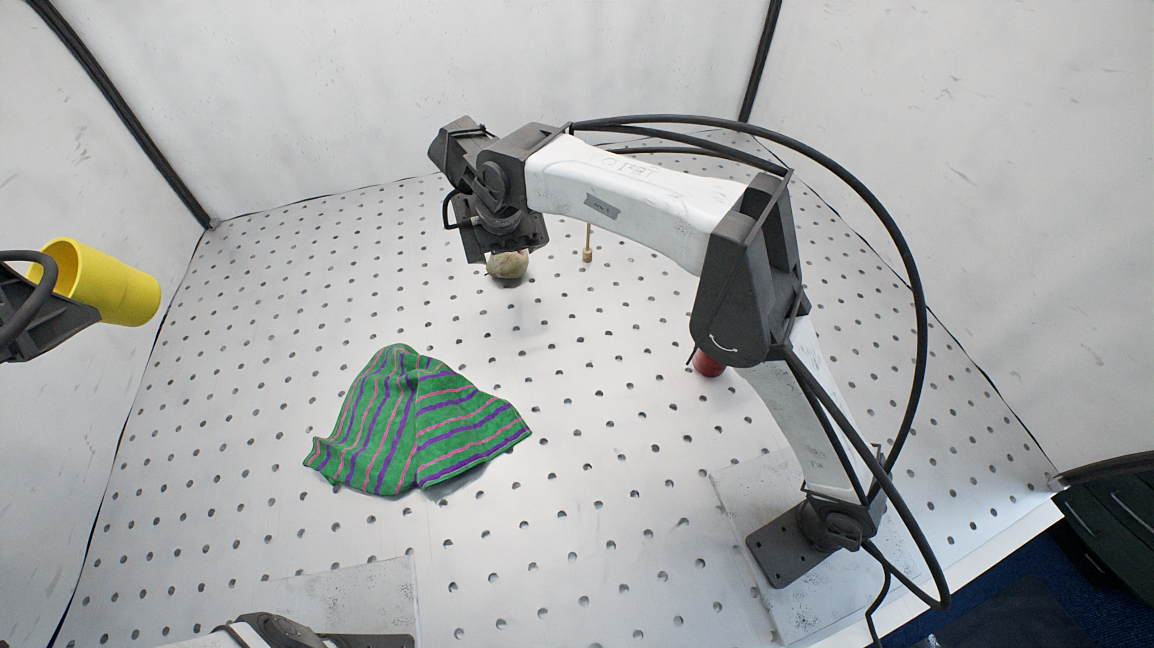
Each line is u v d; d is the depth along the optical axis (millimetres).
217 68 677
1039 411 491
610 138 1046
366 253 817
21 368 424
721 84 988
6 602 355
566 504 504
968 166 540
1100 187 376
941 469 493
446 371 583
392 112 851
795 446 355
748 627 405
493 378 624
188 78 666
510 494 515
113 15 546
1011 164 475
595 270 760
